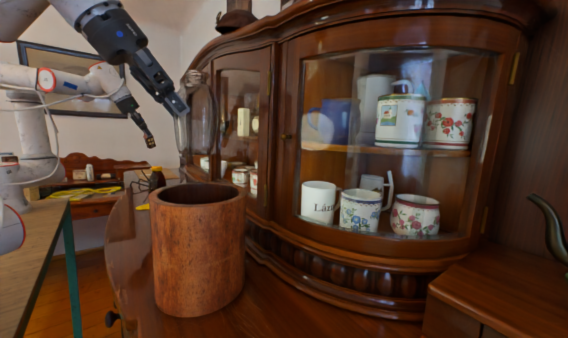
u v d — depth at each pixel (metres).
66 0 0.307
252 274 0.514
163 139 2.718
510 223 0.462
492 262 0.401
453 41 0.346
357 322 0.394
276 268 0.517
